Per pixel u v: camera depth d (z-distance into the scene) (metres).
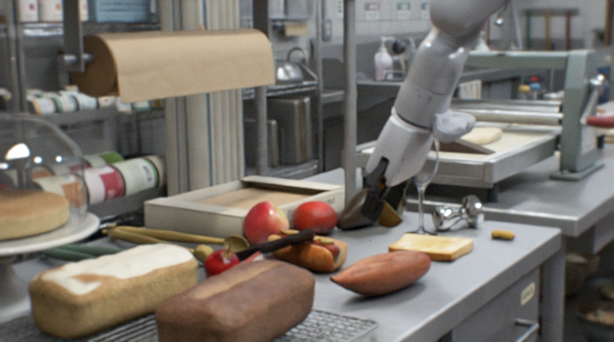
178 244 1.603
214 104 3.577
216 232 1.608
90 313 1.064
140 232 1.612
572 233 1.776
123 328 1.117
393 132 1.310
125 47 1.269
